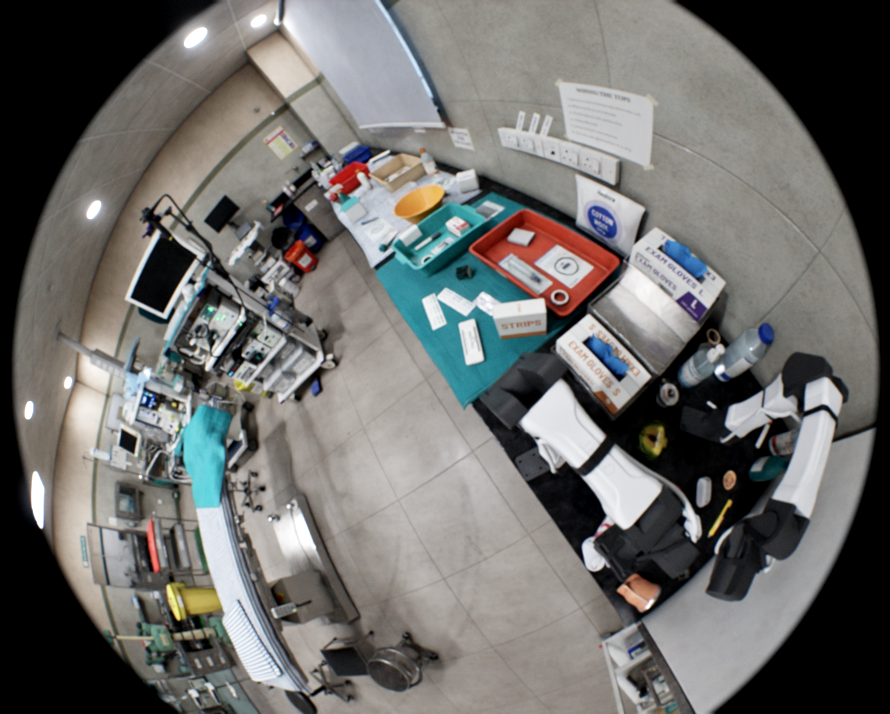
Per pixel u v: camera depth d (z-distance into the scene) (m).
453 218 0.997
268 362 1.853
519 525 1.256
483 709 0.704
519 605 1.053
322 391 2.139
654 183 0.427
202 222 2.123
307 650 1.224
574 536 0.511
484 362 0.770
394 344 2.021
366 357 2.082
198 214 2.005
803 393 0.127
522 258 0.855
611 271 0.652
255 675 0.484
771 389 0.212
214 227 2.149
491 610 1.088
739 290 0.366
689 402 0.503
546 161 0.721
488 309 0.829
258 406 2.474
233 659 1.268
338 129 2.017
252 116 1.526
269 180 2.349
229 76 0.865
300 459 1.971
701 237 0.402
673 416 0.513
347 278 2.622
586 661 0.719
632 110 0.299
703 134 0.196
